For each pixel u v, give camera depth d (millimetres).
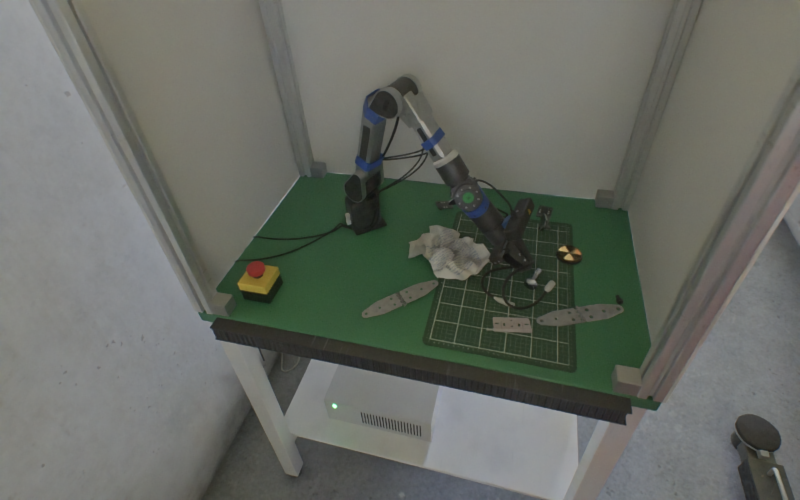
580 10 988
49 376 984
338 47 1179
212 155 1021
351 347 946
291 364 1975
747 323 2009
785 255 2300
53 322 976
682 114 912
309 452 1688
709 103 788
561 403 851
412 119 928
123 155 775
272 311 1028
